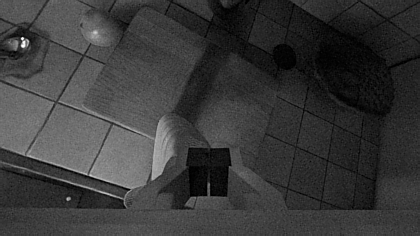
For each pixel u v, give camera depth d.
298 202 0.496
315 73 0.495
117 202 1.170
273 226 0.055
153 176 0.321
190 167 0.093
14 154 0.348
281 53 0.557
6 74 0.365
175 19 0.487
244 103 0.476
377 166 0.609
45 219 0.057
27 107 0.366
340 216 0.058
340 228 0.054
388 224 0.055
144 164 0.408
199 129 0.432
